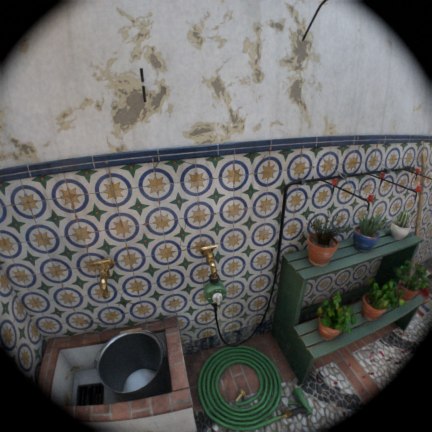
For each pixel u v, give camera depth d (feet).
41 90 1.805
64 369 2.752
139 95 2.057
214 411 2.866
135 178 2.344
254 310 3.728
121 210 2.441
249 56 2.162
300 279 2.945
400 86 2.763
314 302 4.133
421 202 3.453
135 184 2.369
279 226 3.124
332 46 2.317
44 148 2.004
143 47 1.900
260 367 3.452
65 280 2.594
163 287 3.019
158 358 2.908
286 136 2.623
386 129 2.986
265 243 3.182
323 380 3.180
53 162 2.044
